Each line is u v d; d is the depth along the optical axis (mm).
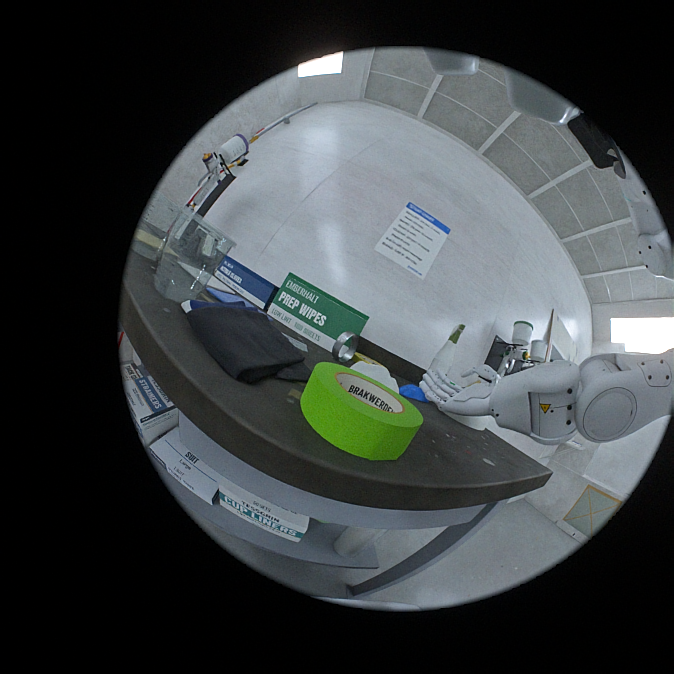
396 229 663
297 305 403
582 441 964
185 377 54
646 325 614
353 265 621
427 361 706
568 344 1062
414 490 98
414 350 690
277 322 367
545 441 136
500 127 505
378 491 90
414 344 690
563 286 1061
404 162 670
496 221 828
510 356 711
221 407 64
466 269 757
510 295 842
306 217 560
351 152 591
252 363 114
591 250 859
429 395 310
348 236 612
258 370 119
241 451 65
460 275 747
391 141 646
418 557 183
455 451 188
